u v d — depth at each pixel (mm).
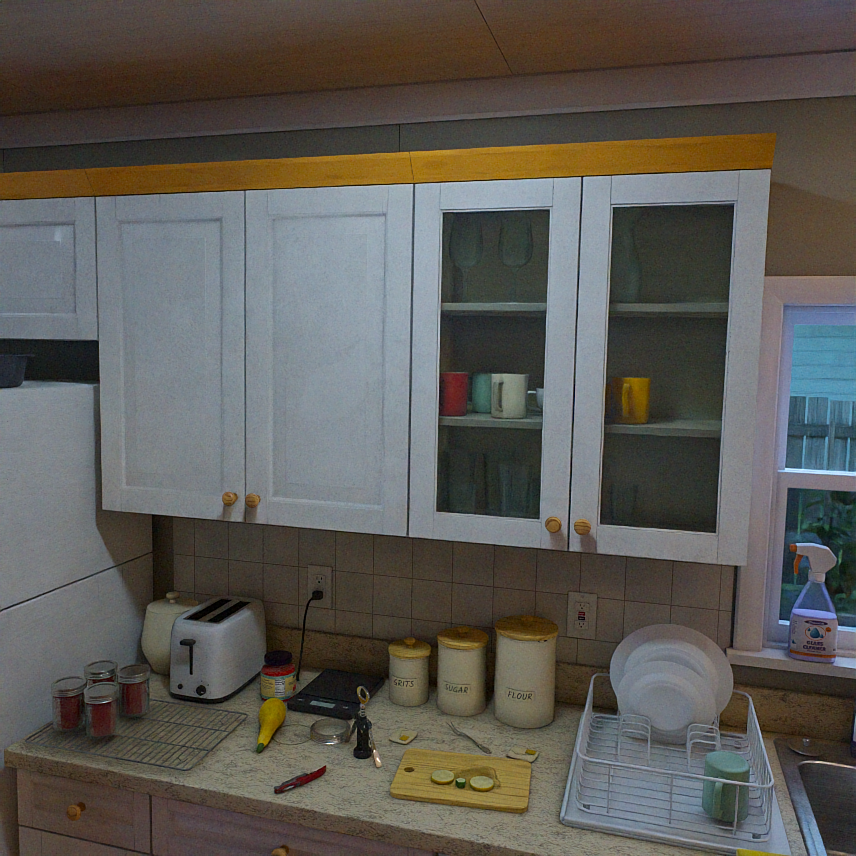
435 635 2070
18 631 1775
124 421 1931
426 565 2059
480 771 1624
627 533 1610
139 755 1654
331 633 2148
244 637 2008
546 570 1972
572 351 1608
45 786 1724
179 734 1778
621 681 1721
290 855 1562
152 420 1901
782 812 1521
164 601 2139
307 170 1712
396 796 1540
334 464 1779
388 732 1807
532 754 1705
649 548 1601
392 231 1692
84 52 1743
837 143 1717
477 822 1469
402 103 1942
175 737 1764
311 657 2162
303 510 1809
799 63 1676
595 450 1613
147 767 1637
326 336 1756
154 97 2050
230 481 1855
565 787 1593
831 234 1735
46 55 1766
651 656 1742
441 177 1648
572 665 1963
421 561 2062
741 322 1515
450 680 1891
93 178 1860
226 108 2057
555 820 1480
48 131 2237
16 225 1964
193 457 1878
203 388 1854
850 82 1681
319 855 1540
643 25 1541
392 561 2085
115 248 1886
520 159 1583
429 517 1726
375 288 1719
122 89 1991
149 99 2068
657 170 1531
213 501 1873
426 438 1711
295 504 1813
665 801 1539
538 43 1641
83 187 1884
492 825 1460
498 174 1614
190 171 1784
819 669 1779
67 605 1921
